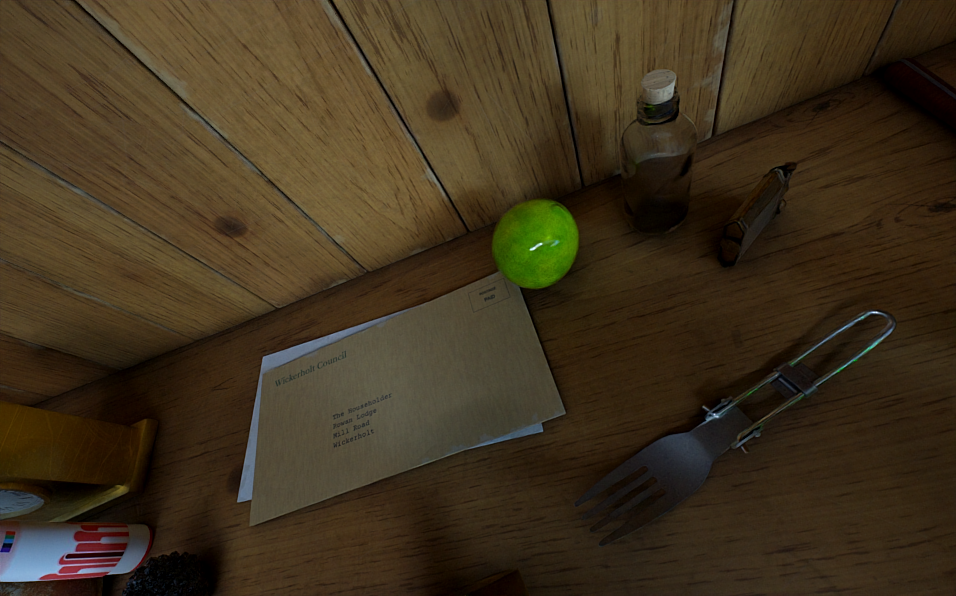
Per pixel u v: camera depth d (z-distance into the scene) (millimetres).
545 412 228
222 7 176
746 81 251
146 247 277
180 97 205
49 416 282
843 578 160
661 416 210
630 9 205
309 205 272
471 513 220
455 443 238
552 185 295
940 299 193
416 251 328
